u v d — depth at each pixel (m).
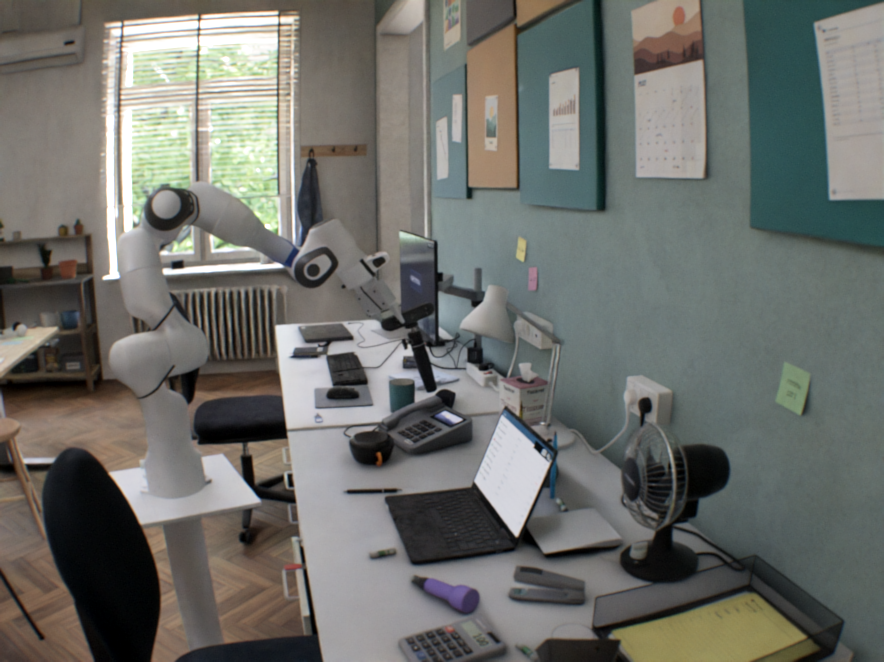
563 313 2.139
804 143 1.019
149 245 1.520
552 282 2.208
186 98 5.179
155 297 1.500
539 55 2.088
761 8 1.063
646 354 1.660
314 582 1.219
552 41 1.981
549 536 1.345
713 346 1.381
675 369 1.533
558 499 1.534
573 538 1.326
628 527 1.408
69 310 5.050
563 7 1.937
